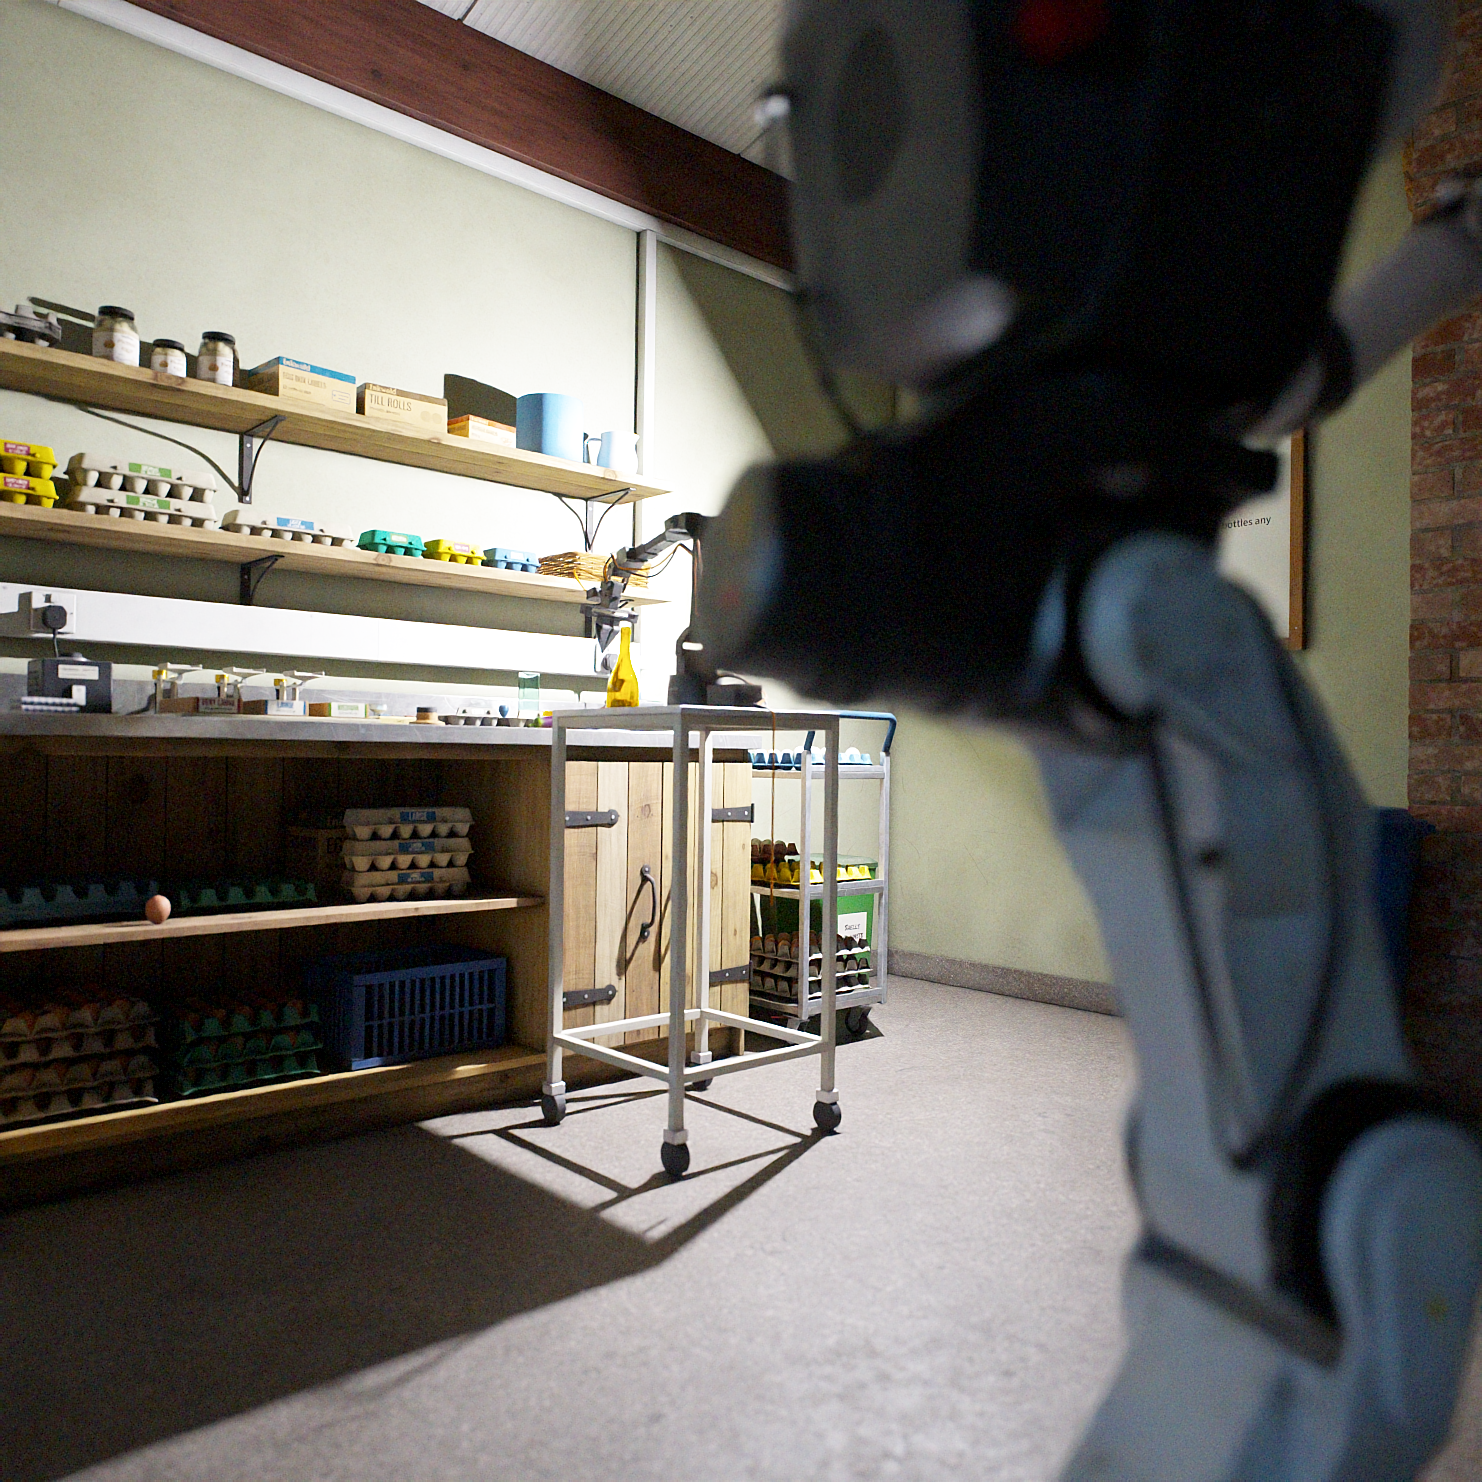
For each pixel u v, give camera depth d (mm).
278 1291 1835
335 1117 2569
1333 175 576
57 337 2418
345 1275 1894
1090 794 740
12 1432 1447
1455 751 2893
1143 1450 673
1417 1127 624
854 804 4506
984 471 562
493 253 3442
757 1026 2831
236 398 2687
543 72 3474
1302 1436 628
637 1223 2121
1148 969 687
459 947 3110
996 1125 2721
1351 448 3404
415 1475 1372
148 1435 1445
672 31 3442
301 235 3060
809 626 548
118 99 2766
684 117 3786
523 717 3192
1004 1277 1921
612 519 3733
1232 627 581
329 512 3112
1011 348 621
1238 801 598
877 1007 3999
